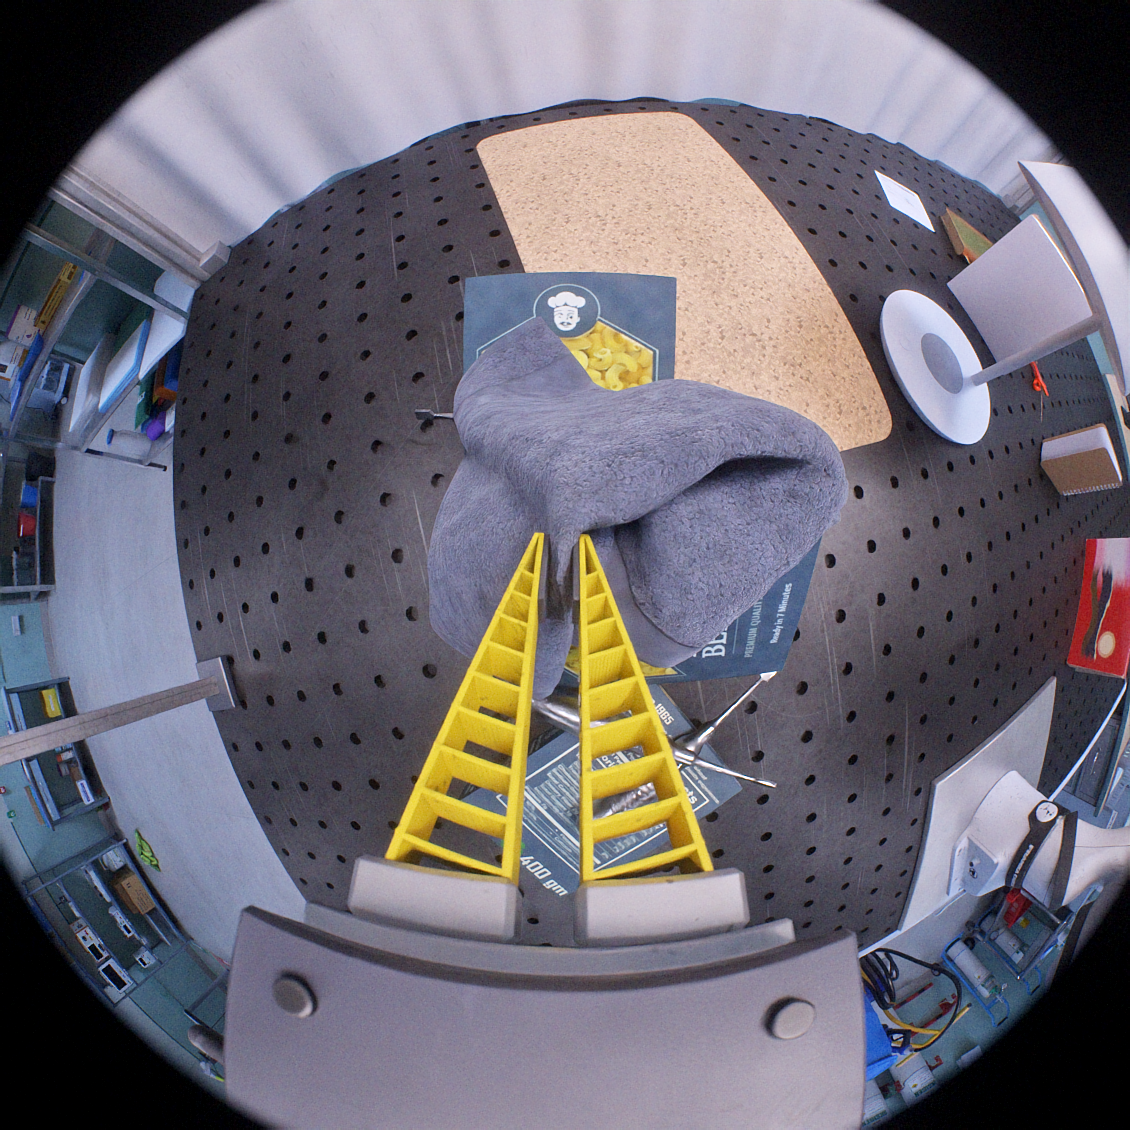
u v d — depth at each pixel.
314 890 0.345
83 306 0.434
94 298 0.457
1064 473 0.250
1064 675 0.281
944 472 0.303
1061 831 0.125
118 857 1.167
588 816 0.064
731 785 0.284
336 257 0.339
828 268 0.308
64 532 1.337
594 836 0.066
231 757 0.349
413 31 0.133
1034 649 0.290
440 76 0.230
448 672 0.331
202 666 0.337
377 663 0.335
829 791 0.312
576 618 0.117
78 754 1.334
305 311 0.341
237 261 0.351
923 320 0.285
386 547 0.334
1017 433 0.291
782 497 0.144
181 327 0.627
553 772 0.291
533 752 0.294
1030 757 0.274
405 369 0.333
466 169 0.331
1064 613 0.283
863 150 0.295
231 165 0.212
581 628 0.102
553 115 0.324
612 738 0.082
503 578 0.162
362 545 0.335
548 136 0.321
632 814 0.064
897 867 0.303
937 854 0.286
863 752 0.310
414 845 0.059
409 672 0.333
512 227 0.324
